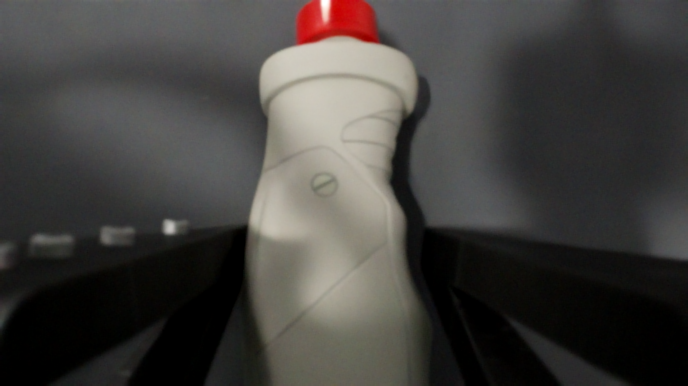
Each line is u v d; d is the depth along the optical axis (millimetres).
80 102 134
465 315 92
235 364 114
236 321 117
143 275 62
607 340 50
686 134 144
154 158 130
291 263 96
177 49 142
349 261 97
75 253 59
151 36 143
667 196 137
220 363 114
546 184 135
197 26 145
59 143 130
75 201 125
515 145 139
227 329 116
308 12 123
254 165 131
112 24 144
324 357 90
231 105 137
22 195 124
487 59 148
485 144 138
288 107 113
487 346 86
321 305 94
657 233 133
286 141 110
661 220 134
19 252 57
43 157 128
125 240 69
